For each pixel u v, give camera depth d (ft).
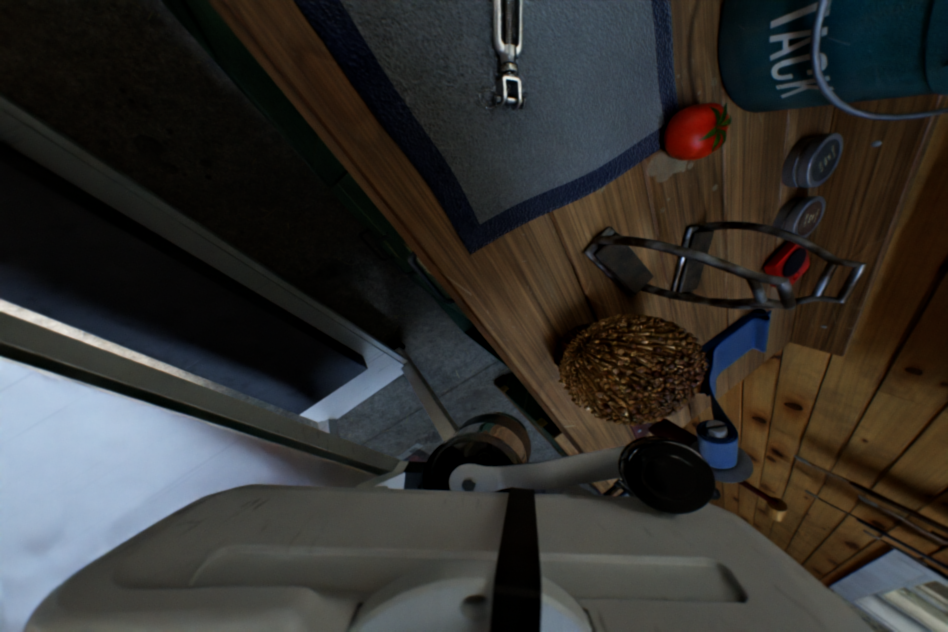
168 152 2.495
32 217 1.673
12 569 0.739
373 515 0.355
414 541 0.315
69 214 1.727
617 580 0.283
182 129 2.477
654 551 0.316
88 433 0.695
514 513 0.341
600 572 0.292
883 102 1.260
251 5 0.508
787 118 1.266
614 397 0.918
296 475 0.985
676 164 1.087
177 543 0.289
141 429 0.738
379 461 1.248
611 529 0.349
